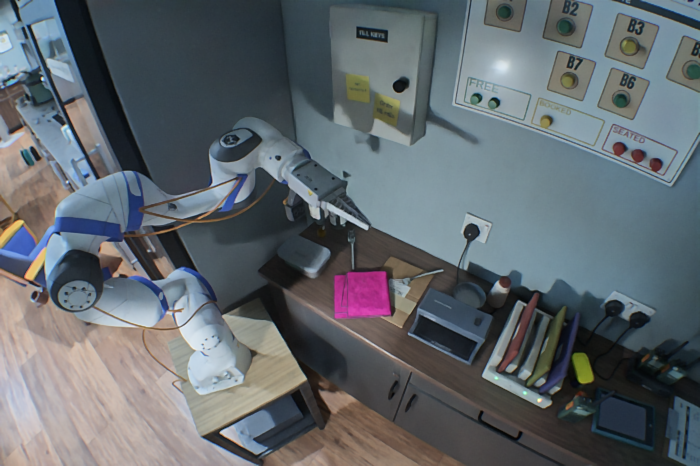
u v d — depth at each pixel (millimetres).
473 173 888
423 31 656
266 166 680
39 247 1794
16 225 1664
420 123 853
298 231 1503
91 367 1615
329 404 1581
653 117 521
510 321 882
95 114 604
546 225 841
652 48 452
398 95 784
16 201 2829
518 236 919
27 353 1611
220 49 792
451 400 919
